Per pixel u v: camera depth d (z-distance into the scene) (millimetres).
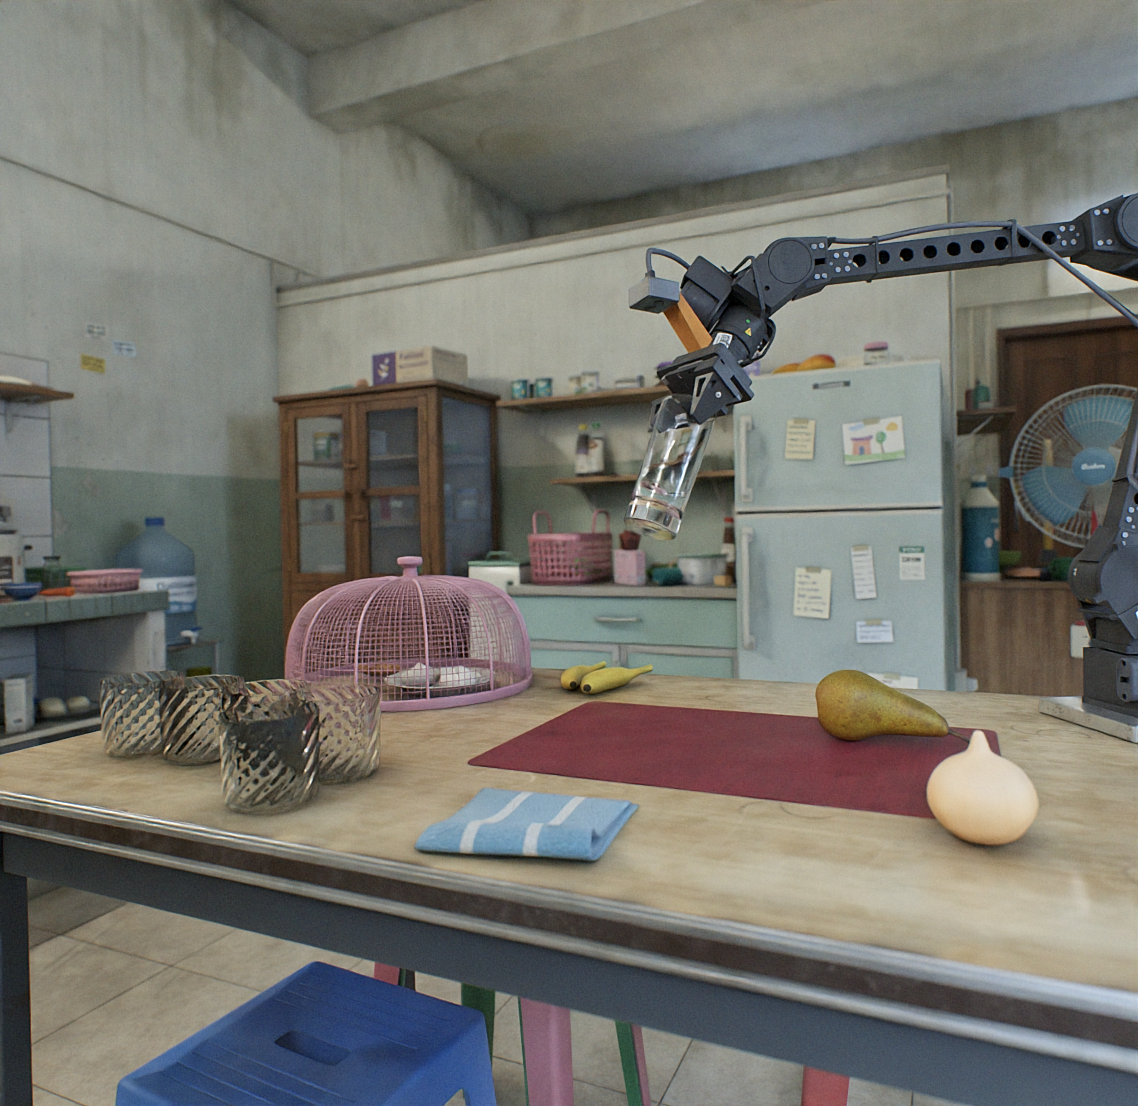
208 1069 857
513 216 6039
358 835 667
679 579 2683
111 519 3139
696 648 2580
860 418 2230
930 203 2741
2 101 2805
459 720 1064
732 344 945
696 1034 563
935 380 2152
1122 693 930
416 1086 835
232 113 3698
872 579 2222
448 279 3524
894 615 2202
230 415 3659
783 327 2946
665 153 5263
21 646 2824
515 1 3640
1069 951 464
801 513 2300
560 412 3315
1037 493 2308
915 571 2179
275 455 3896
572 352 3289
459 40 3761
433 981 1861
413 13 3791
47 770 874
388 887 612
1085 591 971
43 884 2356
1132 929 487
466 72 3768
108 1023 1727
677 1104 1447
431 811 720
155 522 3051
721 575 2625
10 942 883
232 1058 874
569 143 5100
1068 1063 472
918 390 2169
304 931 706
